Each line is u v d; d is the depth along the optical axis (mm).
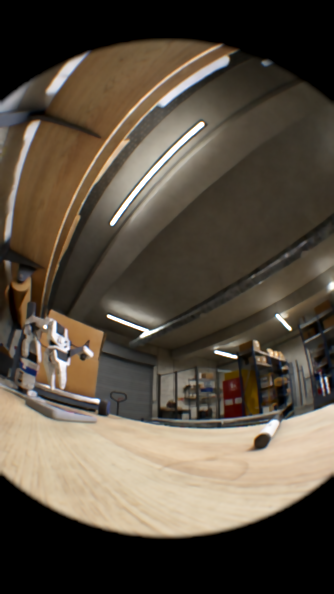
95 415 436
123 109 270
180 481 56
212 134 1329
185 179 1665
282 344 6019
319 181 1580
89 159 387
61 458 59
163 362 6226
